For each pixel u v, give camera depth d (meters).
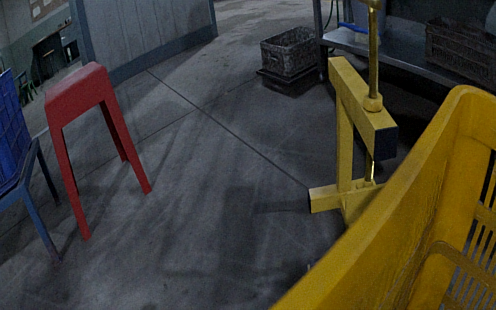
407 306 0.271
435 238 0.246
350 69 0.670
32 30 4.692
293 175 1.015
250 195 0.984
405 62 1.077
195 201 1.017
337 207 0.845
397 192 0.119
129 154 1.030
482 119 0.171
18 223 1.121
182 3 2.694
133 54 2.553
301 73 1.688
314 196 0.843
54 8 4.893
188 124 1.502
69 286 0.783
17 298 0.737
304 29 1.911
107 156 1.439
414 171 0.126
